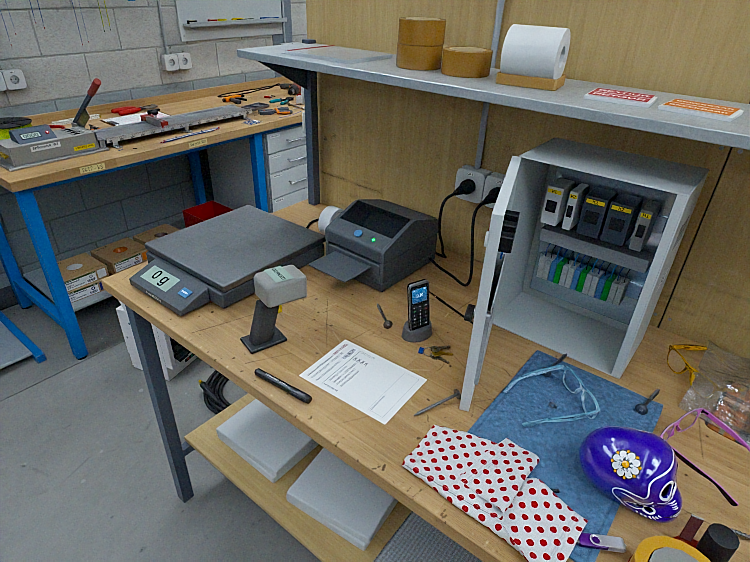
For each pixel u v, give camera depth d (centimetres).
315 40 148.7
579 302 119.4
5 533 164.0
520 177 101.4
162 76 291.7
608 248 105.7
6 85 232.3
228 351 106.7
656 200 100.1
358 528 136.6
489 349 109.9
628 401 96.9
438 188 145.1
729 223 103.1
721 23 91.6
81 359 236.8
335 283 131.2
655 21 97.6
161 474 184.8
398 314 120.1
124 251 260.6
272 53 128.5
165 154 227.7
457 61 105.1
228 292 117.6
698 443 89.1
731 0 89.5
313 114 158.5
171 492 178.6
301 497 144.1
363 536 134.9
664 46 98.3
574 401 96.5
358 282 132.0
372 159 156.4
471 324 117.6
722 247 105.6
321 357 105.9
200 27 297.3
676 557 65.5
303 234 138.9
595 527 74.4
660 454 72.5
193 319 116.0
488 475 80.8
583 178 107.4
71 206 277.7
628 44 101.9
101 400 215.2
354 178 164.5
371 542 139.4
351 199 169.1
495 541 72.5
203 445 166.0
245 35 322.3
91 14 252.8
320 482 148.5
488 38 119.2
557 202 105.7
